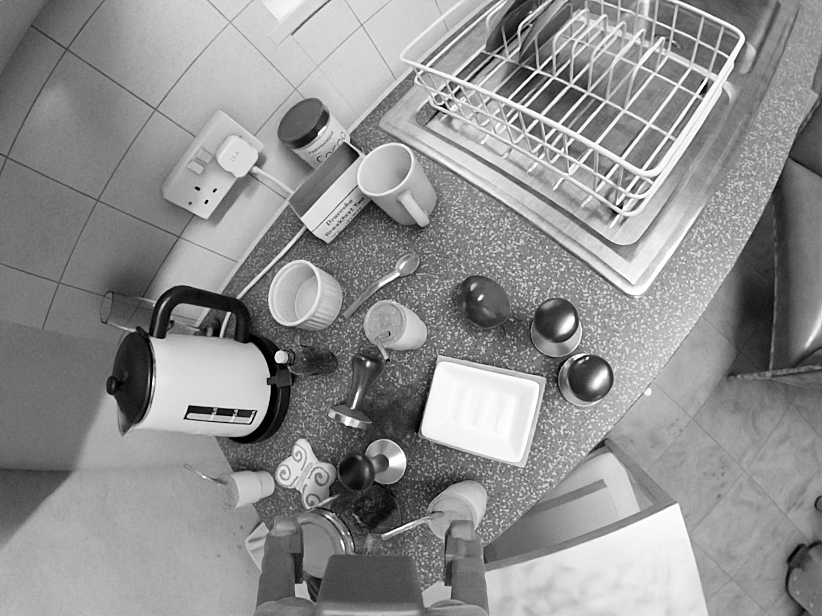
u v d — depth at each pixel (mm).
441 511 320
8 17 100
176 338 399
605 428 348
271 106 473
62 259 367
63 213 336
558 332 312
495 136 462
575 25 489
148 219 445
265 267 597
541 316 322
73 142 297
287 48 424
